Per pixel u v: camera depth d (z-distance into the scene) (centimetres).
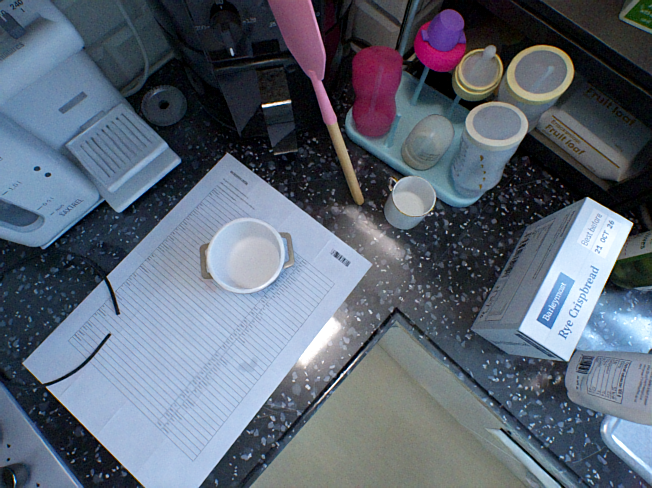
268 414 45.0
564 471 43.8
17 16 28.3
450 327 48.1
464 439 127.0
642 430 44.9
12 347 46.6
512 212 52.4
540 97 37.4
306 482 122.9
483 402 46.5
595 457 44.2
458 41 42.7
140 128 47.8
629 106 38.7
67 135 47.1
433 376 77.8
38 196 42.0
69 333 47.1
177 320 47.8
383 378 131.9
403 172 52.6
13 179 38.2
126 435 44.1
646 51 35.7
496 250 50.9
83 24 45.6
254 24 33.5
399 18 49.4
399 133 53.5
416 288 49.3
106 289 48.7
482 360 47.0
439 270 50.0
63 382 45.6
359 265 50.0
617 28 36.4
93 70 43.7
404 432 127.3
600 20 36.6
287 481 122.9
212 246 44.3
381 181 53.4
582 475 43.7
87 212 50.7
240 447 44.0
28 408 44.8
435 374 73.3
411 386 131.3
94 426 44.3
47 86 40.9
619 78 37.4
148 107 55.1
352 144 54.9
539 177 53.9
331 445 125.9
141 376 45.9
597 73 38.6
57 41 29.4
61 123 45.3
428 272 49.9
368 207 52.3
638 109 38.3
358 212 52.1
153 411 44.9
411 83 55.8
